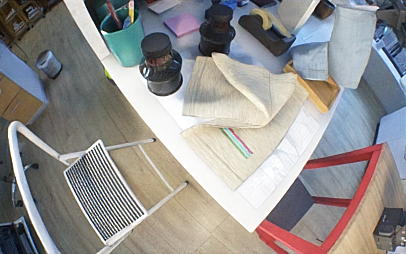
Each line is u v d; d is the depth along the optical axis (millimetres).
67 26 1261
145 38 198
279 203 740
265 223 525
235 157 267
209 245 850
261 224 537
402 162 679
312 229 934
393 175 281
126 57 269
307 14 315
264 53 356
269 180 266
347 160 475
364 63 236
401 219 166
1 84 423
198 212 910
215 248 847
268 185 263
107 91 1072
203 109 285
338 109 1298
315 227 940
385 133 1073
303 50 324
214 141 271
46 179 796
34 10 1079
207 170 260
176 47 330
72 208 782
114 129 997
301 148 292
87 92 1049
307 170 1072
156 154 987
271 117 273
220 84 305
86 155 509
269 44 345
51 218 712
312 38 414
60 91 1018
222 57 298
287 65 324
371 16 152
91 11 290
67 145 907
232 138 276
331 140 1179
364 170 1140
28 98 706
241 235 890
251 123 274
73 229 733
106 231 435
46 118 931
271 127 291
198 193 947
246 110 280
